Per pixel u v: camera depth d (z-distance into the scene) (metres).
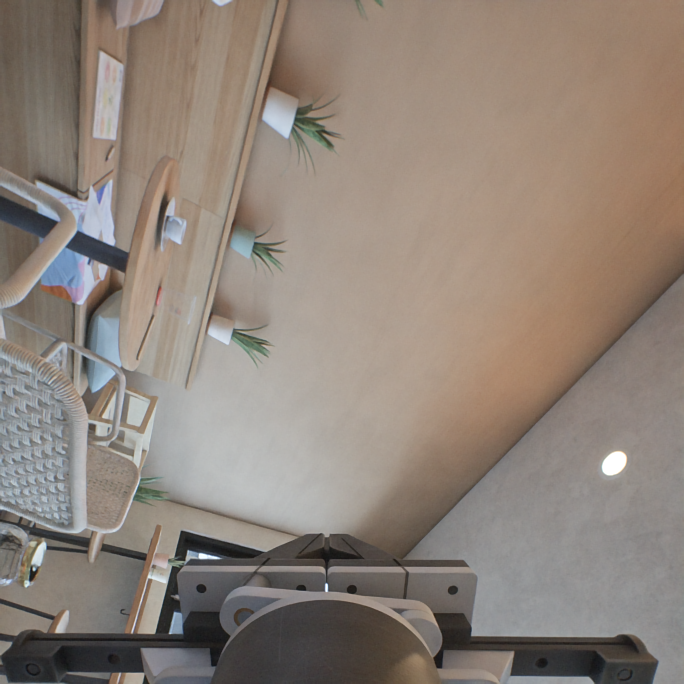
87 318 1.915
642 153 1.884
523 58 1.666
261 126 1.801
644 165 1.915
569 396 2.743
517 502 2.923
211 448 3.074
